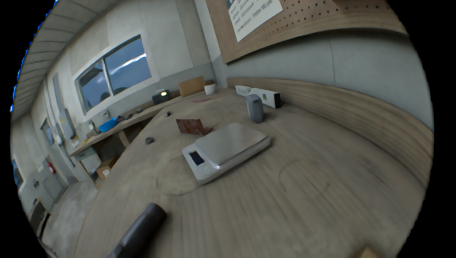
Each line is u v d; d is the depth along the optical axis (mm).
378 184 80
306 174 162
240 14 432
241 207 150
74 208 1098
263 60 508
